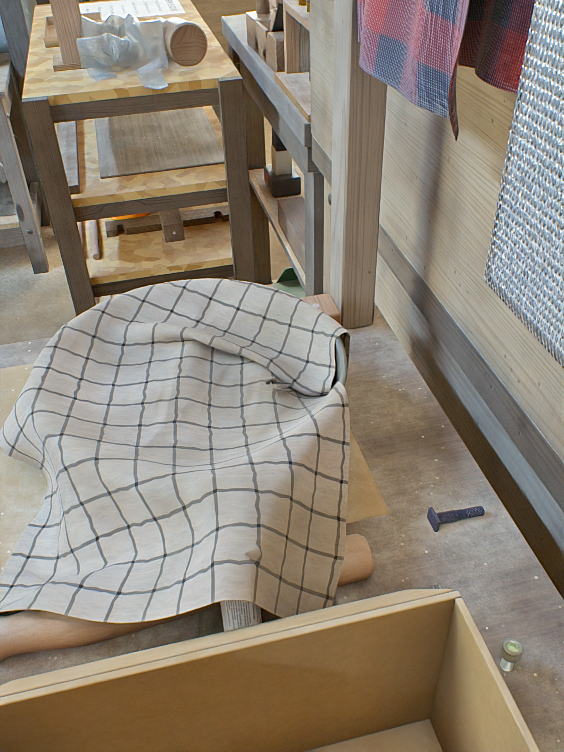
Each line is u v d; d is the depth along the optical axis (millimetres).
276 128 1441
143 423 546
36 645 460
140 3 1855
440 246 694
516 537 538
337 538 494
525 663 460
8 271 2513
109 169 1503
